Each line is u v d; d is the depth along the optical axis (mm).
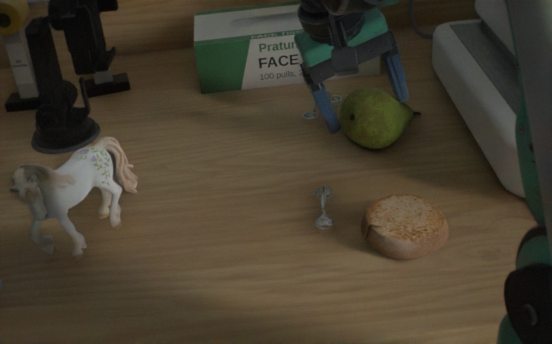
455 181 621
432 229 535
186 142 716
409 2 875
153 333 493
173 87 828
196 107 780
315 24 576
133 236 590
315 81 617
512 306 308
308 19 590
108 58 691
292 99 778
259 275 536
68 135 719
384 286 515
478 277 515
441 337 475
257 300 513
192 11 896
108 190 582
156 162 688
